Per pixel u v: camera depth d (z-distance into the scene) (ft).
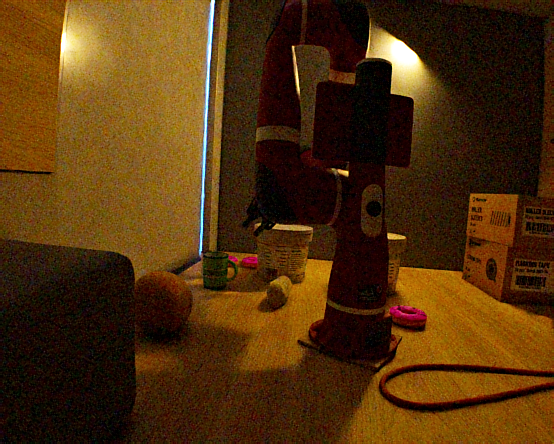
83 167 2.447
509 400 1.774
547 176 4.862
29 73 1.624
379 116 2.254
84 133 2.420
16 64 1.526
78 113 2.327
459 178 5.280
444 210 5.352
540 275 3.632
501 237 3.849
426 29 5.115
